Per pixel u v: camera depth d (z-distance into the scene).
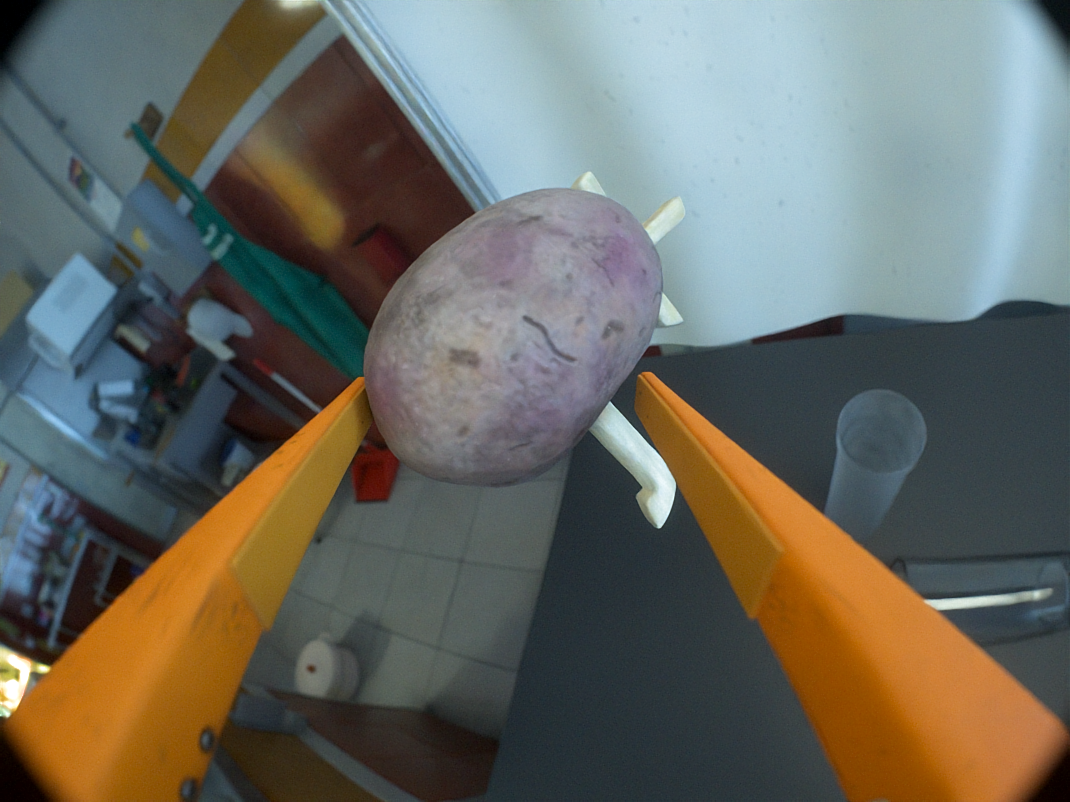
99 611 2.314
